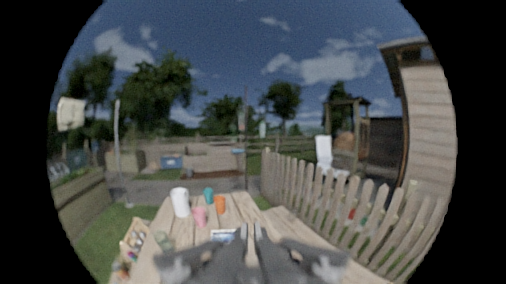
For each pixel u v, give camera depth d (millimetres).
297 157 5859
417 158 311
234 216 644
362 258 325
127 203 1204
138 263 148
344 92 10568
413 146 369
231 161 3943
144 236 449
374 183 1890
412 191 179
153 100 4579
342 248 544
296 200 1225
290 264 58
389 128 2475
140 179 2340
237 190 2455
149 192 1840
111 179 1755
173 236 395
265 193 2018
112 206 903
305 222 1068
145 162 3392
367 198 483
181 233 433
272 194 1776
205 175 3294
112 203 967
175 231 435
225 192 2341
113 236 429
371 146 3392
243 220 614
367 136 2224
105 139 2962
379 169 2693
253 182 2902
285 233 756
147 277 113
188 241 393
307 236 680
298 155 6399
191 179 2904
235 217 635
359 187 1945
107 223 525
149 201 1534
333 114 11262
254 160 5364
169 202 692
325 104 2627
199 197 839
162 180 2577
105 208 742
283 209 1101
